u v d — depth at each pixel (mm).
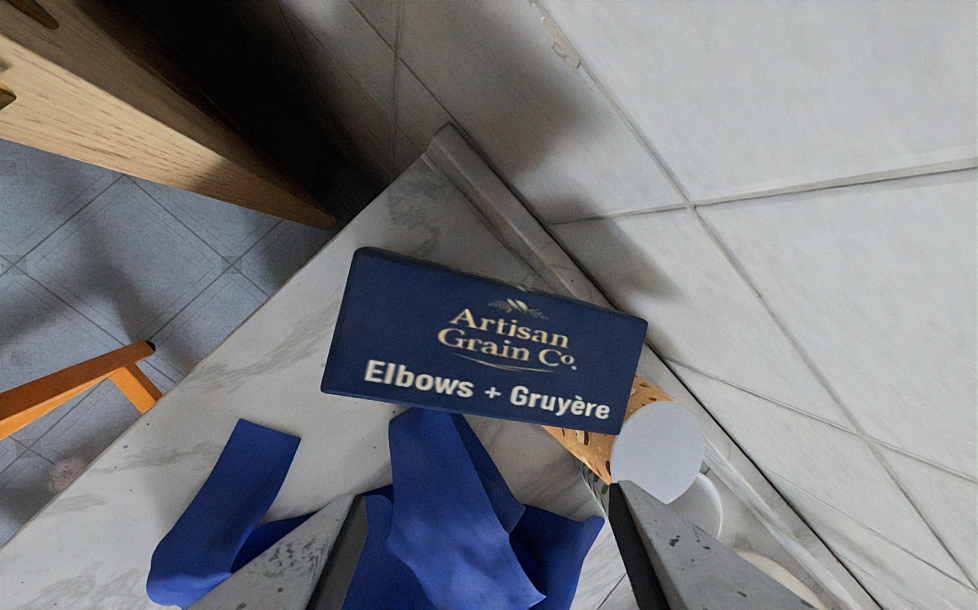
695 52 108
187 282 1009
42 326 937
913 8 71
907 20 73
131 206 966
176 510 294
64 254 938
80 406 968
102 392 978
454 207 333
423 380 126
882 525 265
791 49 90
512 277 351
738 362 237
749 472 377
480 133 261
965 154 82
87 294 955
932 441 160
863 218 109
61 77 165
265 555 74
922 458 174
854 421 192
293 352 308
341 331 119
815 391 197
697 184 147
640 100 136
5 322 918
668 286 229
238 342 297
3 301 914
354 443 325
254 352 300
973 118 77
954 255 99
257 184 424
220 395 296
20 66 150
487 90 210
